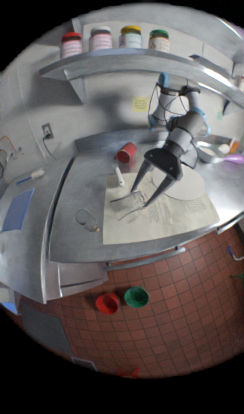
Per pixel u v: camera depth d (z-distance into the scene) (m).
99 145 0.617
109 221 0.302
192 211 0.338
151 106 0.523
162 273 0.844
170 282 0.775
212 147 0.591
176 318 0.481
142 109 0.527
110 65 0.208
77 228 0.273
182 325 0.408
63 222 0.278
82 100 0.353
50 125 0.389
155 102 0.505
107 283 0.731
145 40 0.157
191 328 0.360
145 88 0.421
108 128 0.569
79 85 0.271
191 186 0.414
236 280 0.655
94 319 0.410
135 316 0.508
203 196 0.385
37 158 0.491
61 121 0.409
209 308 0.501
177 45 0.182
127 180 0.423
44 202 0.319
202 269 0.841
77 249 0.230
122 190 0.387
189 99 0.290
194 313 0.495
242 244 0.967
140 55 0.150
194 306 0.556
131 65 0.235
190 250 1.004
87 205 0.333
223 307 0.459
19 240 0.178
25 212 0.264
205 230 0.290
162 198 0.371
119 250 0.247
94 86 0.335
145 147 0.631
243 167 0.607
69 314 0.360
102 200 0.352
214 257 0.918
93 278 0.464
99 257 0.227
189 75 0.291
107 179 0.423
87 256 0.223
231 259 0.861
